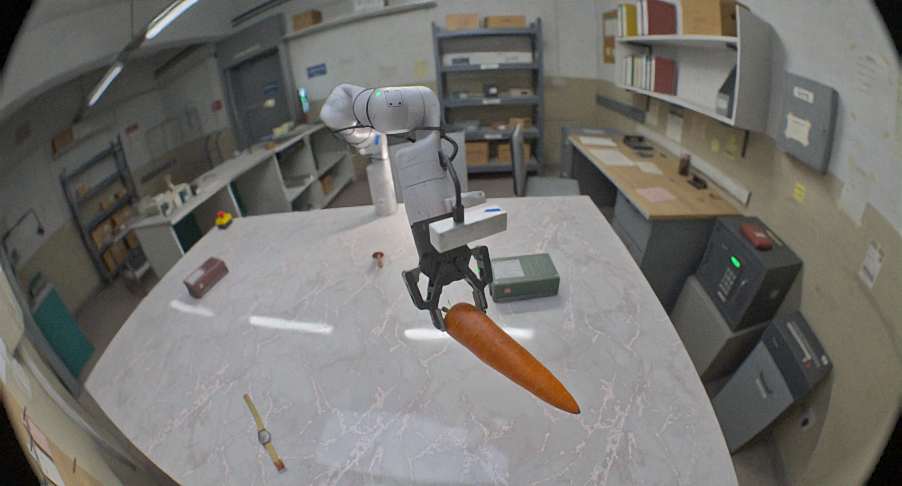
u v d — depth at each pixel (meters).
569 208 1.106
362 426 0.470
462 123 3.165
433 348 0.625
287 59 3.027
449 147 2.056
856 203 0.318
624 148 2.034
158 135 3.327
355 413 0.493
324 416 0.484
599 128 2.747
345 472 0.388
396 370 0.580
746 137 0.992
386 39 2.994
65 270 1.448
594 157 1.856
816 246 0.577
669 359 0.503
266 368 0.576
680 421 0.380
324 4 2.697
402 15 2.831
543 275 0.702
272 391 0.524
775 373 0.588
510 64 2.720
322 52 3.071
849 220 0.367
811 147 0.521
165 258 1.304
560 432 0.430
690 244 1.244
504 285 0.698
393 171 1.933
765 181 0.910
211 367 0.559
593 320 0.639
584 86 3.121
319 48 3.040
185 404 0.449
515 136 1.812
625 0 1.896
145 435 0.332
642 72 1.682
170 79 3.033
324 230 1.123
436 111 0.414
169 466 0.296
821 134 0.445
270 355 0.610
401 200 2.057
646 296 0.673
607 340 0.584
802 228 0.669
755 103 0.795
